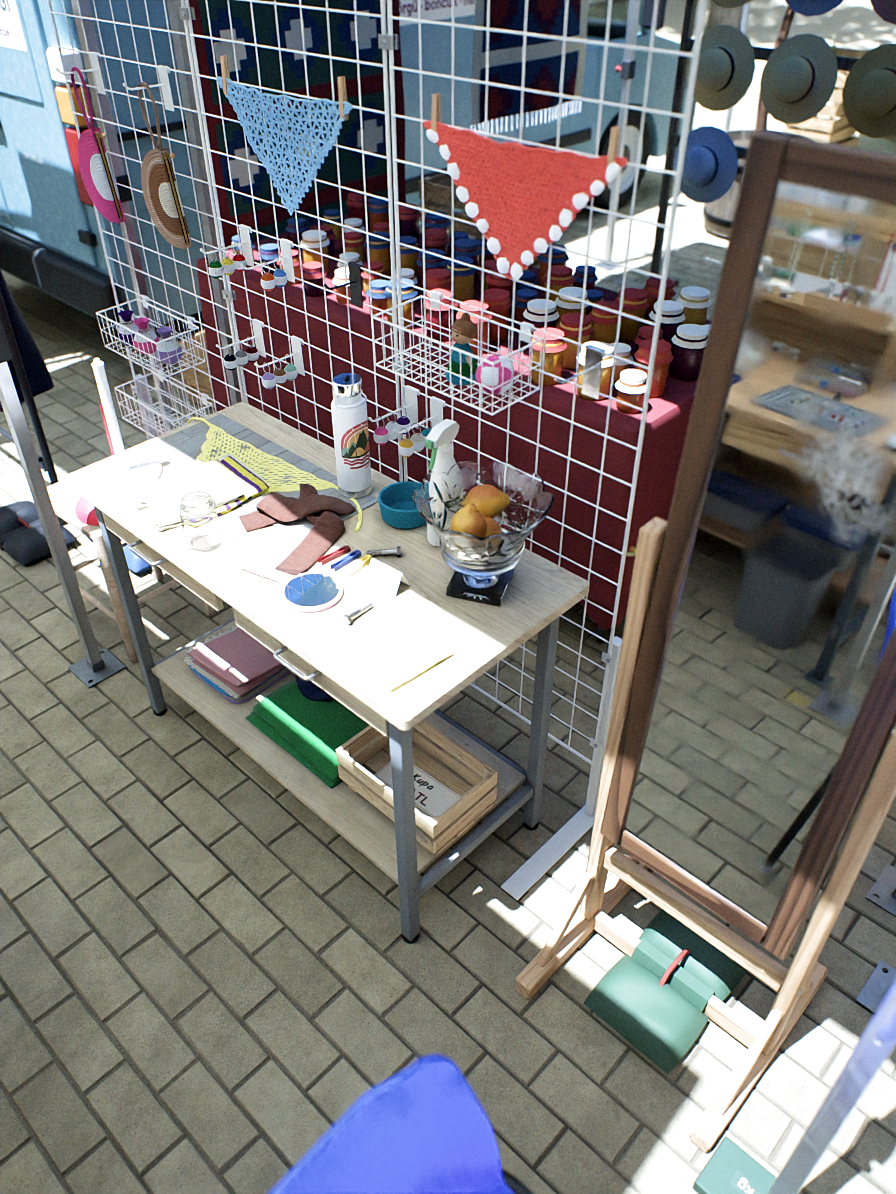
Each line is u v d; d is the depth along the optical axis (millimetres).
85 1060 1795
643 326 2464
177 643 2753
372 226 3302
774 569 1242
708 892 1585
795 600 1239
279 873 2127
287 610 1693
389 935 2002
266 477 2051
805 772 1343
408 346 2610
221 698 2325
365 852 1962
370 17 3390
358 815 2038
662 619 1409
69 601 2497
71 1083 1766
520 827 2228
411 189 4652
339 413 1856
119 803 2287
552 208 1483
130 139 3512
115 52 3346
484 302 2512
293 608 1689
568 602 1713
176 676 2389
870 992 1883
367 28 3401
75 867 2143
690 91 1247
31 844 2194
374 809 2050
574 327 2397
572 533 2483
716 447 1229
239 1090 1750
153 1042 1823
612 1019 1807
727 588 1309
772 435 1166
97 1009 1875
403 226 3213
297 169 1872
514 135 5039
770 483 1195
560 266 2727
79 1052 1808
